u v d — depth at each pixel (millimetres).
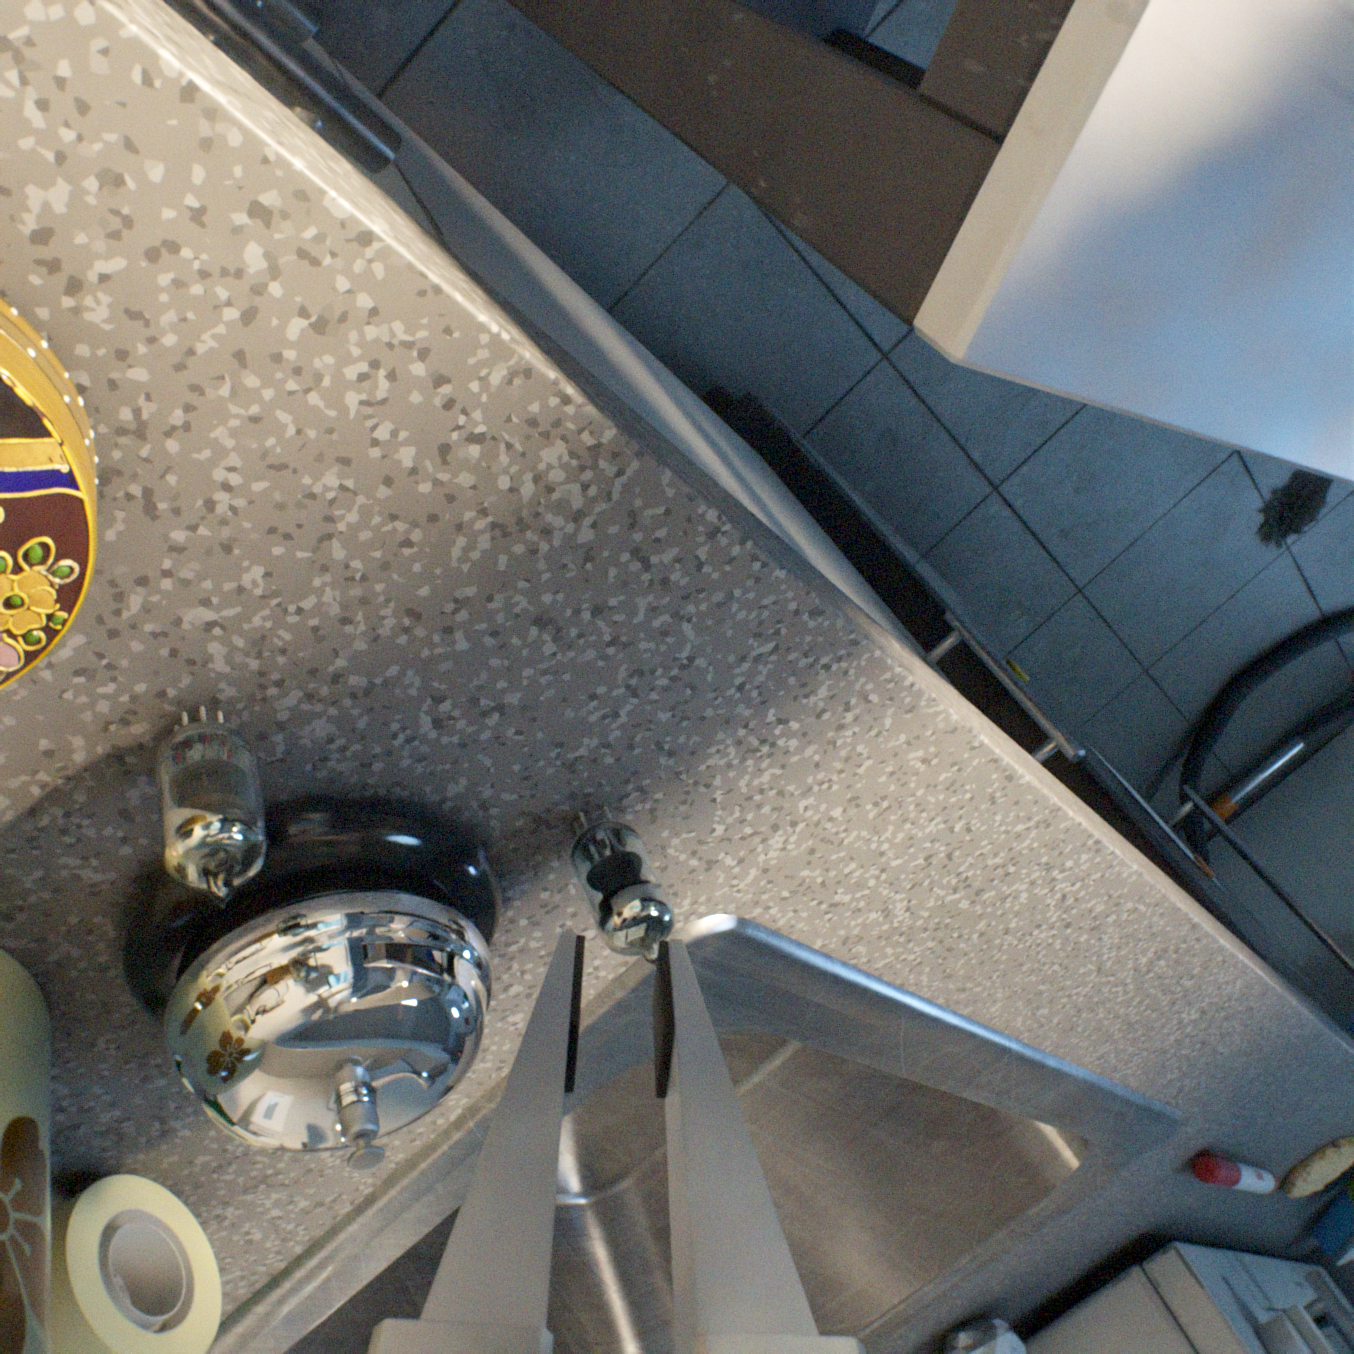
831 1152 743
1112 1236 771
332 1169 361
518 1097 192
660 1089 221
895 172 222
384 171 581
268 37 259
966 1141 695
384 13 957
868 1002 414
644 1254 790
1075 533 1696
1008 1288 755
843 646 296
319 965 240
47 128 164
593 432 229
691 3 298
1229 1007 573
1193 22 180
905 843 365
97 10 157
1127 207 198
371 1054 244
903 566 1031
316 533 220
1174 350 223
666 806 310
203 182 176
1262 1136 756
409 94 1003
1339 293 230
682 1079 201
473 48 999
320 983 238
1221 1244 923
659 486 243
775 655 289
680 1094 197
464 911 283
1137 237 203
